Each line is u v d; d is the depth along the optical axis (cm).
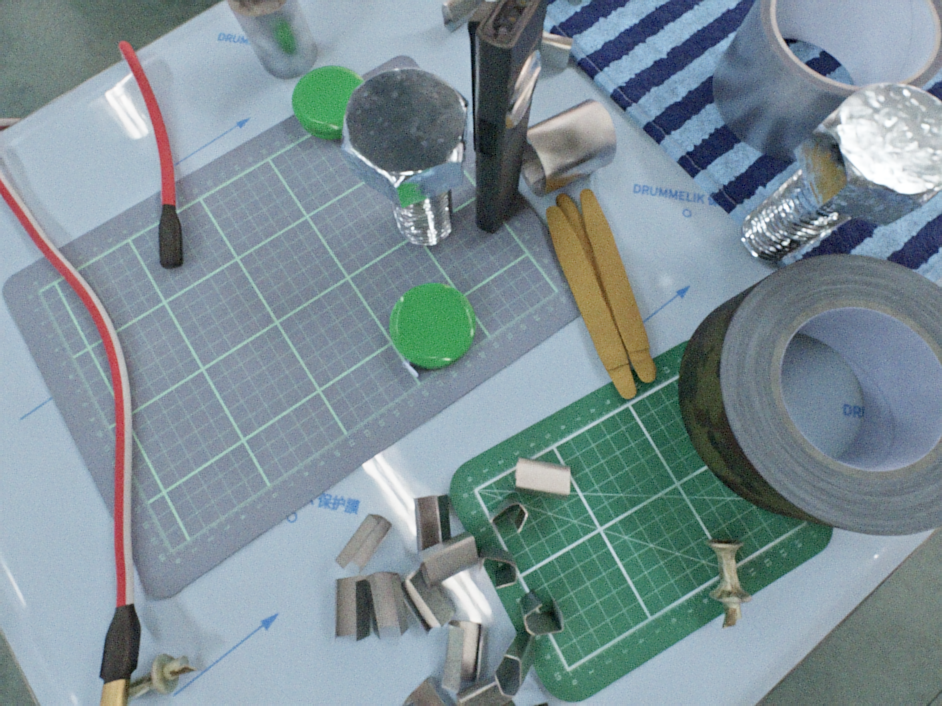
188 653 24.8
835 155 20.4
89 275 29.2
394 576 24.6
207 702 24.3
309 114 30.2
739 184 30.0
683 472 26.3
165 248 28.5
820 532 25.6
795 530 25.6
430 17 33.5
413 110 21.0
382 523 26.1
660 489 26.2
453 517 26.2
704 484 26.2
